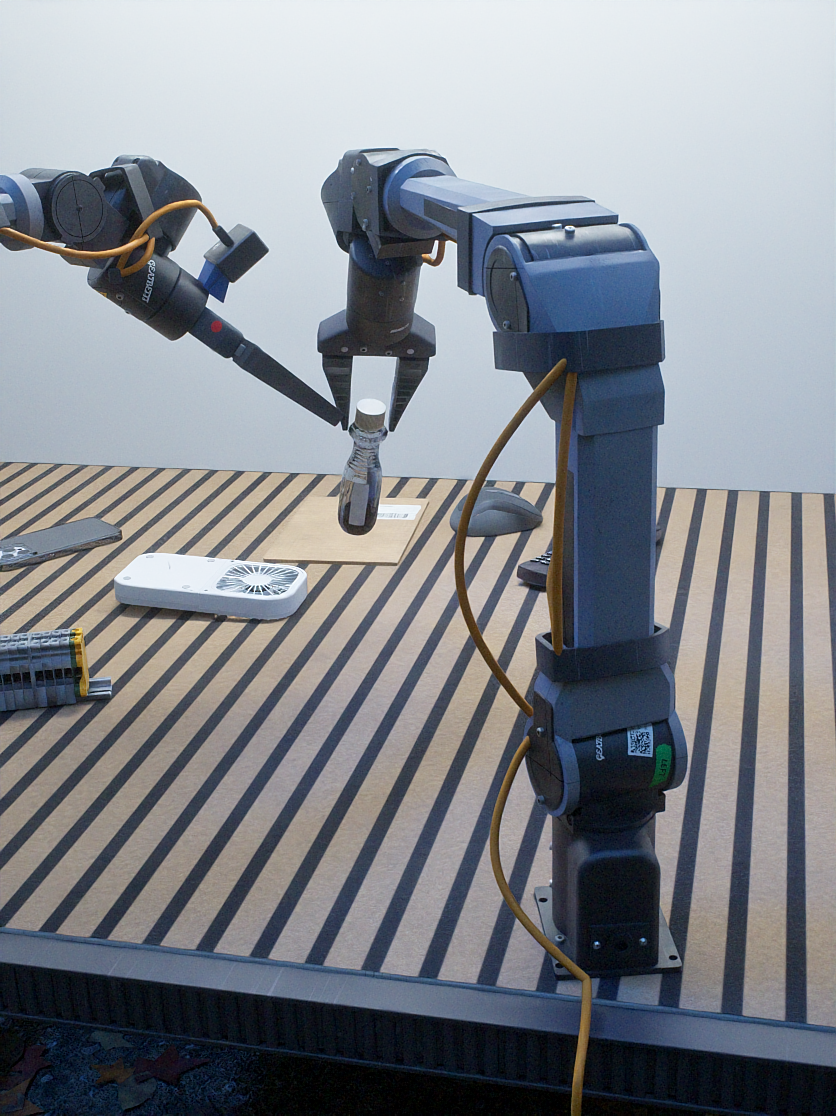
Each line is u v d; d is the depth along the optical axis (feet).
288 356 5.927
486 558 5.100
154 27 5.575
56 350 6.162
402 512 5.548
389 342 3.848
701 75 5.180
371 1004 2.872
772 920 3.065
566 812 2.852
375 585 4.903
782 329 5.429
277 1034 2.950
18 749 3.902
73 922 3.151
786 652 4.293
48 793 3.676
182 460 6.208
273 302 5.859
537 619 4.586
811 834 3.370
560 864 2.971
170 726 3.995
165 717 4.047
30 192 3.541
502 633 4.495
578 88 5.293
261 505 5.730
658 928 2.892
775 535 5.208
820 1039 2.729
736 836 3.373
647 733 2.868
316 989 2.922
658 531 5.139
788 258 5.333
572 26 5.222
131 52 5.631
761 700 4.010
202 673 4.305
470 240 2.814
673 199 5.354
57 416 6.273
